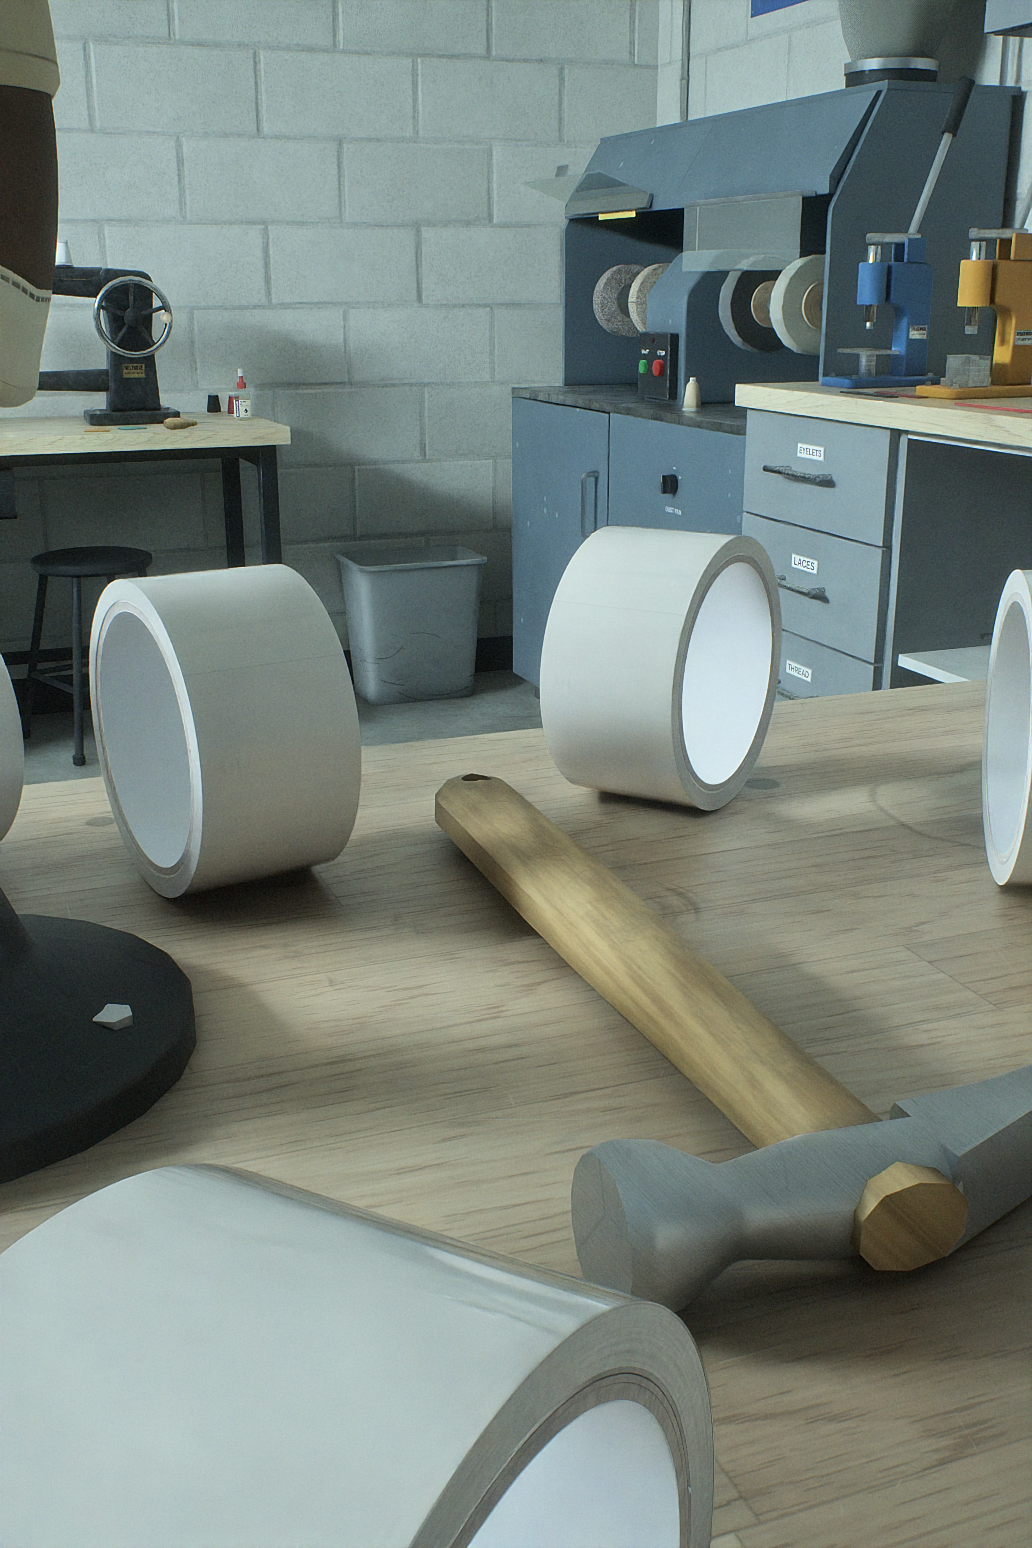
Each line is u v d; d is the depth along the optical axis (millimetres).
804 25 3491
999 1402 252
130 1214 141
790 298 2961
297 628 434
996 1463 239
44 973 359
